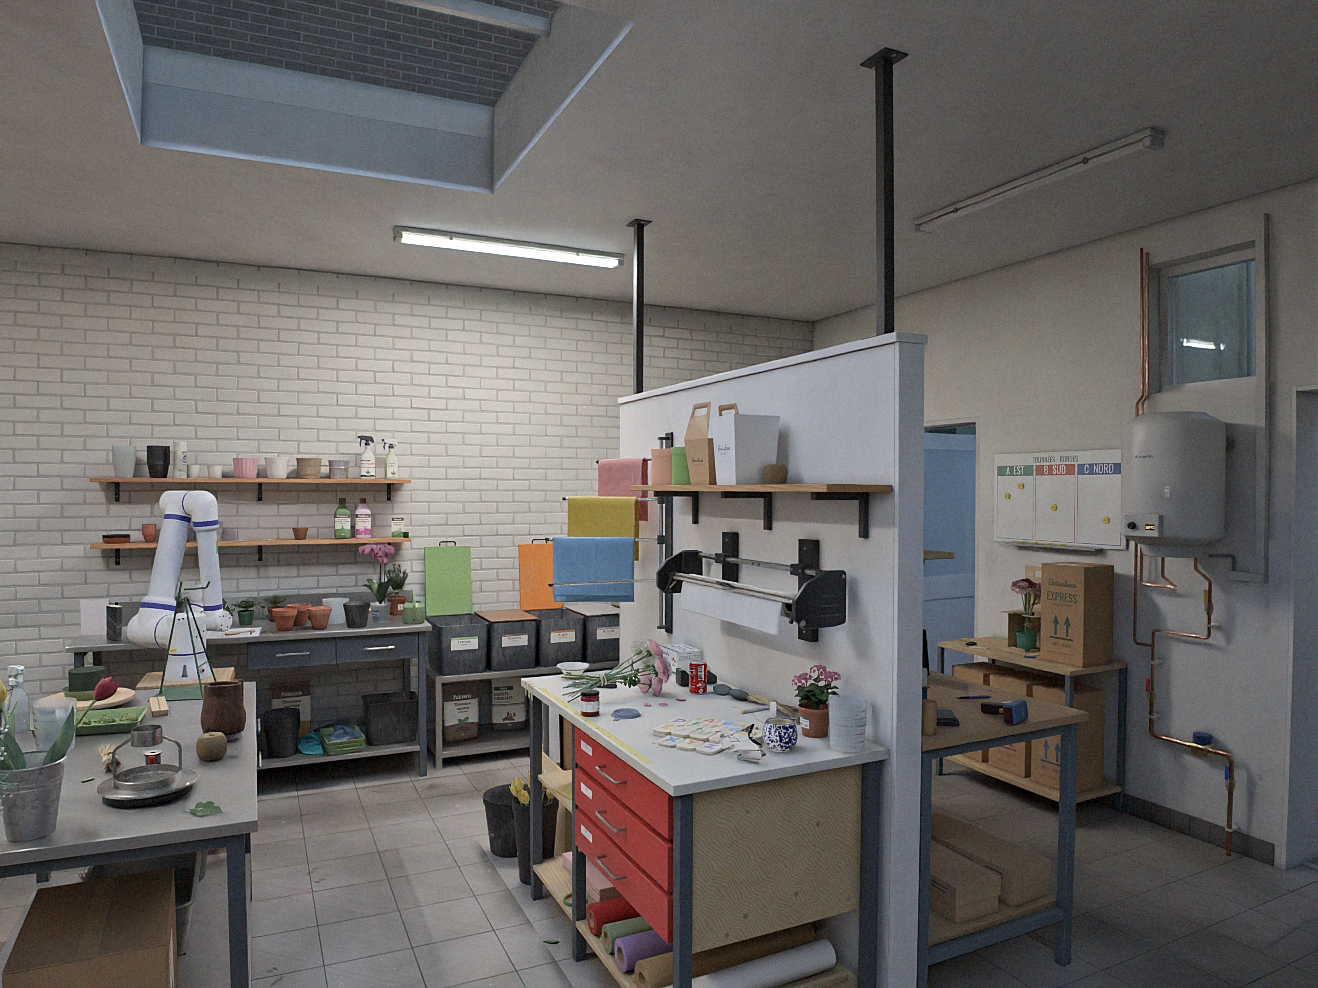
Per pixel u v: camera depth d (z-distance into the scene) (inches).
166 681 146.68
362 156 141.03
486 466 222.53
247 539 197.29
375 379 210.09
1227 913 127.61
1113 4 89.02
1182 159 131.33
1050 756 169.44
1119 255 171.07
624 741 101.62
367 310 209.01
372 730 191.26
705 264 198.63
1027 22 93.15
